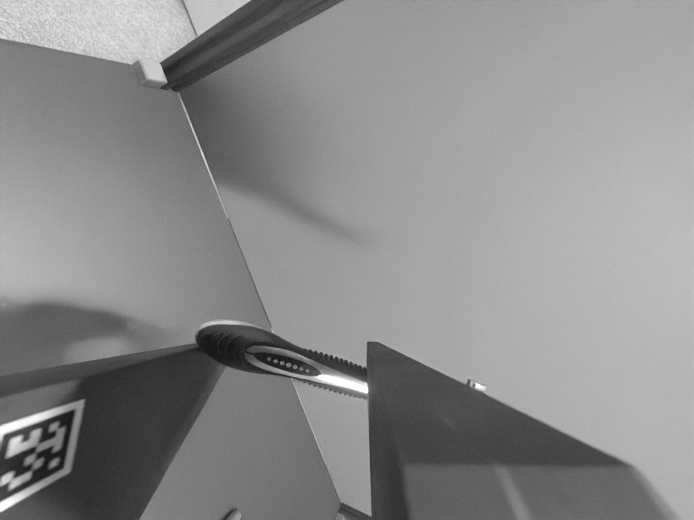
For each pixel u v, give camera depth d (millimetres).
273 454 401
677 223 161
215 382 104
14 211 177
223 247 326
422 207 223
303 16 191
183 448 278
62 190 198
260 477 376
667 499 246
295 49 209
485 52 163
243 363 95
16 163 178
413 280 258
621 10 134
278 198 284
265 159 268
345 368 109
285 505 424
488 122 178
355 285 292
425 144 200
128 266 236
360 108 209
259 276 357
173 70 249
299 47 208
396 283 268
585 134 161
